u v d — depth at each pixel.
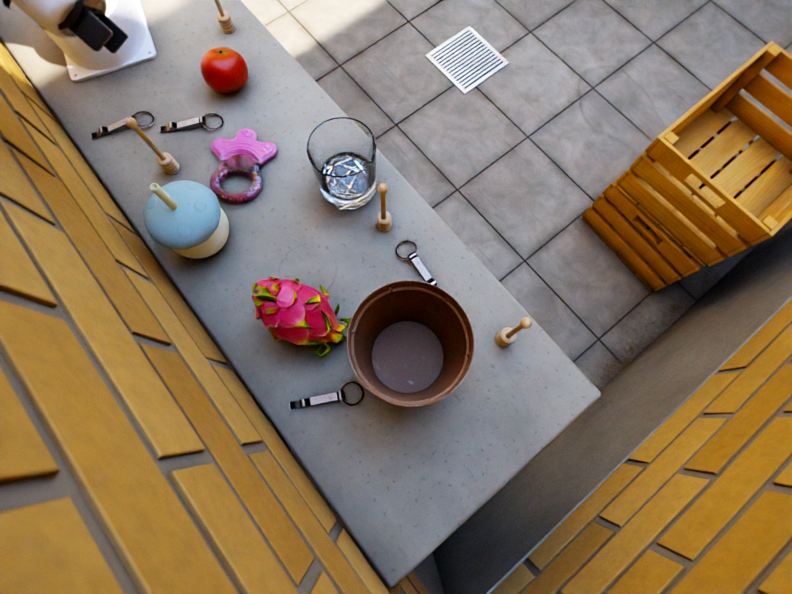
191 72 0.698
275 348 0.577
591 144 1.444
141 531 0.205
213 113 0.671
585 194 1.394
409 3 1.606
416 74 1.520
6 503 0.158
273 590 0.275
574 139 1.449
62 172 0.507
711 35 1.567
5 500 0.159
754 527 0.429
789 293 0.852
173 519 0.234
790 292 0.853
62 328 0.270
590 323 1.279
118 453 0.231
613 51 1.547
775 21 1.584
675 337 1.142
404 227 0.625
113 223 0.556
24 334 0.231
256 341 0.580
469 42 1.555
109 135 0.666
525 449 0.543
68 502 0.180
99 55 0.667
